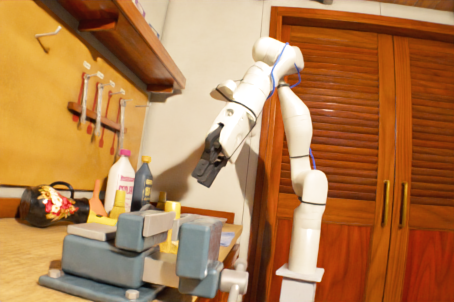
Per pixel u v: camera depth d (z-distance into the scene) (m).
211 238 0.309
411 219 1.295
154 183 1.408
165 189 1.396
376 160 1.372
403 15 1.381
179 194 1.383
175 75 1.262
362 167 1.380
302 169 0.992
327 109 1.454
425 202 1.311
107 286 0.311
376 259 1.289
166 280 0.318
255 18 1.479
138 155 1.370
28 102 0.679
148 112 1.470
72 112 0.863
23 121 0.668
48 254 0.424
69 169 0.872
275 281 1.346
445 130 1.340
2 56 0.580
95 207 0.819
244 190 1.348
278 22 1.448
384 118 1.390
